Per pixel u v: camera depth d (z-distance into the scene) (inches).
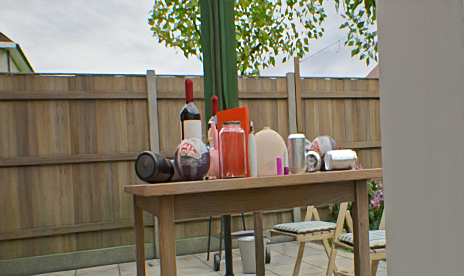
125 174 227.68
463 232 5.97
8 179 209.06
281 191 69.55
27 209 211.84
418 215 6.96
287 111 260.05
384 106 7.79
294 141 68.00
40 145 213.88
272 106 256.71
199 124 69.11
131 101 229.03
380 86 7.89
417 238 7.01
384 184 7.91
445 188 6.29
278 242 256.74
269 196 68.84
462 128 5.90
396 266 7.65
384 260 187.43
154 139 230.60
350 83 274.92
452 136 6.10
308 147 81.72
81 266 219.47
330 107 270.15
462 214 5.98
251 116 251.93
